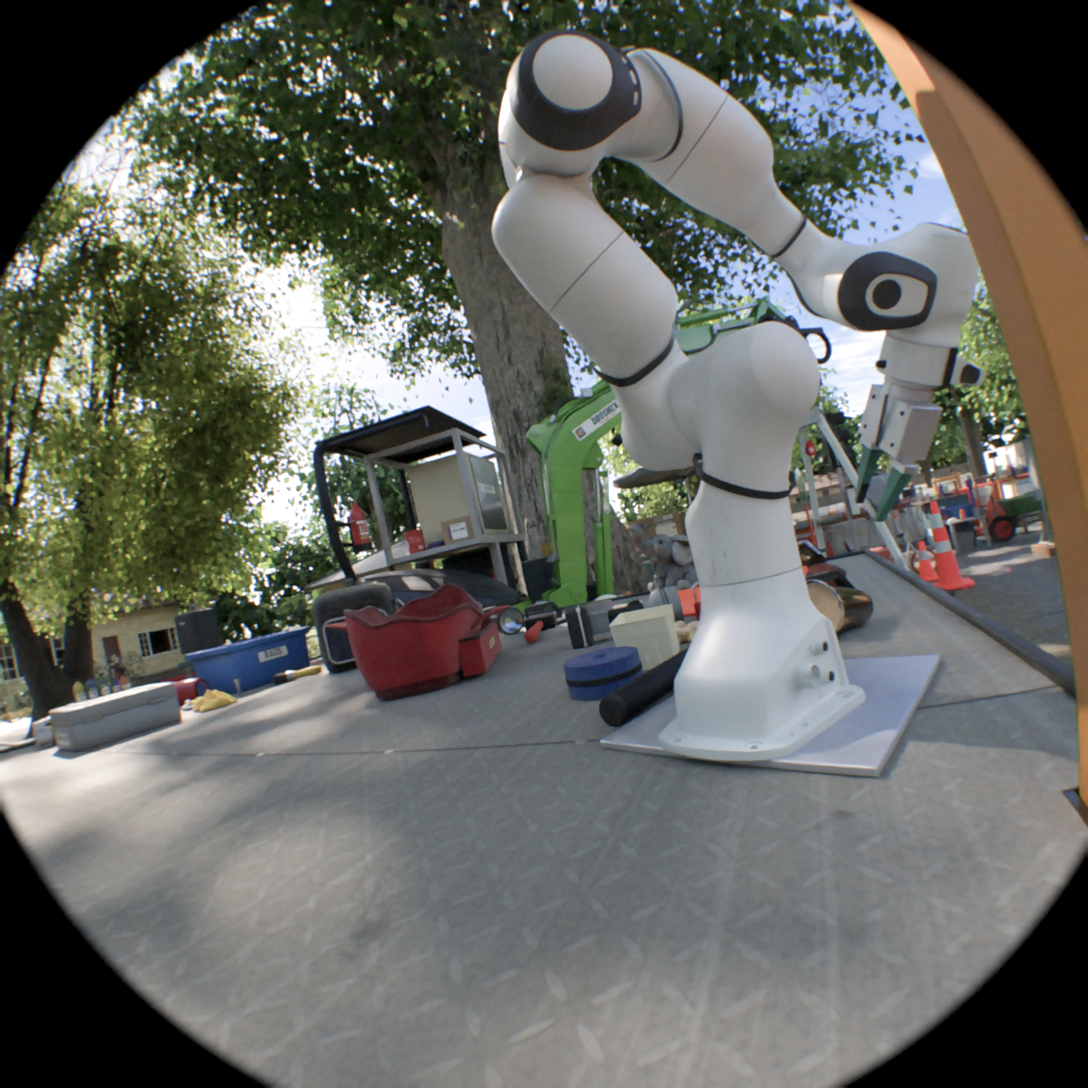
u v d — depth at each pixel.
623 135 0.482
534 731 0.692
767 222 0.609
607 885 0.331
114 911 0.377
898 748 0.409
